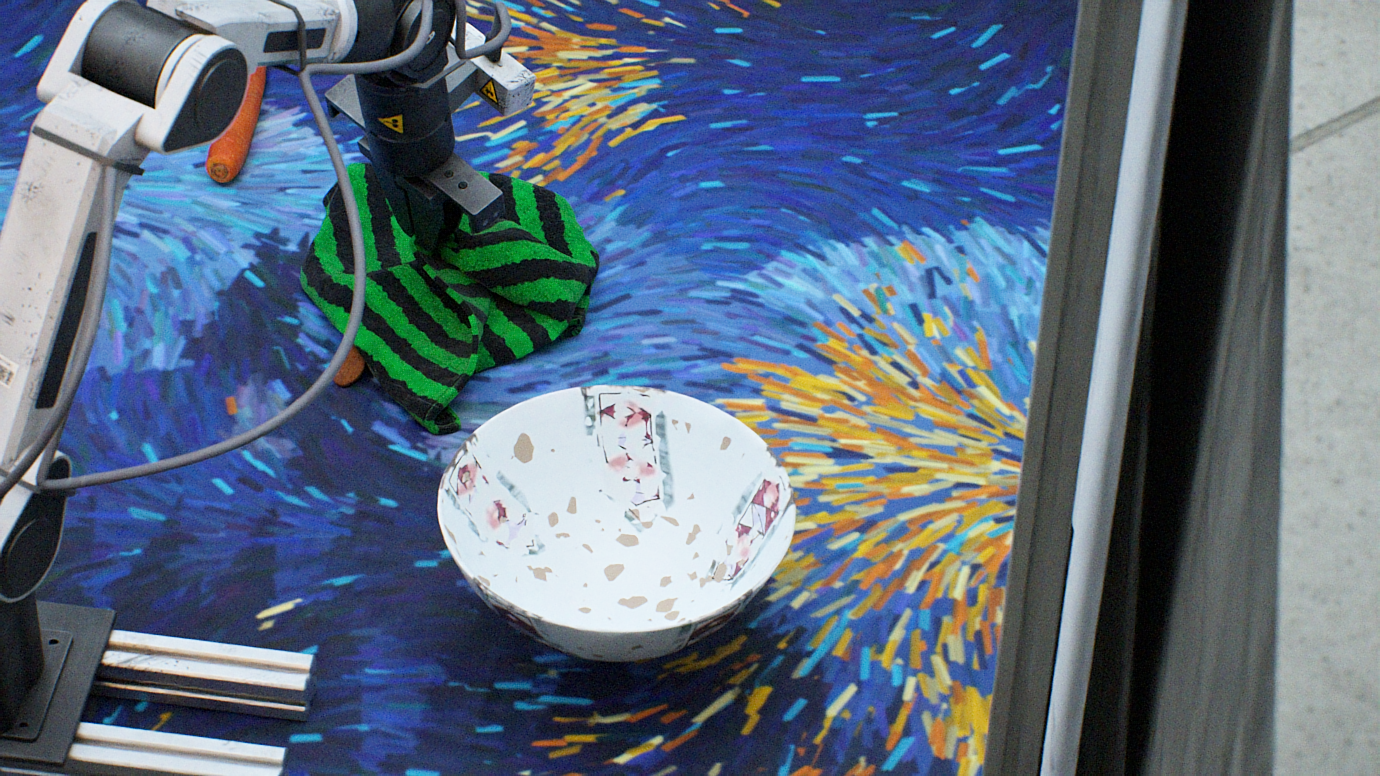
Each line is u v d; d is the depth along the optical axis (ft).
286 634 7.960
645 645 7.607
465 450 7.916
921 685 7.914
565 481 8.081
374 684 7.864
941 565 8.177
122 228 8.907
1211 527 6.017
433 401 8.406
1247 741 4.836
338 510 8.238
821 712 7.848
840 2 9.655
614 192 9.066
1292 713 4.466
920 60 9.488
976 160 9.203
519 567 7.969
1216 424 6.185
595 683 7.887
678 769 7.719
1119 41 6.044
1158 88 6.195
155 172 9.063
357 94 8.510
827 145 9.226
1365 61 5.403
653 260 8.887
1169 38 6.104
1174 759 6.286
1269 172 5.617
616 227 8.971
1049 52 9.530
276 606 8.019
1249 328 5.665
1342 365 4.922
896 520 8.274
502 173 9.105
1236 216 6.281
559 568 8.020
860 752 7.770
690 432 8.055
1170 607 6.908
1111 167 6.207
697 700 7.861
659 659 7.944
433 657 7.926
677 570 8.022
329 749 7.727
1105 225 6.286
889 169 9.166
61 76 7.312
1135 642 8.070
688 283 8.831
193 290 8.754
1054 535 6.751
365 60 7.920
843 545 8.212
